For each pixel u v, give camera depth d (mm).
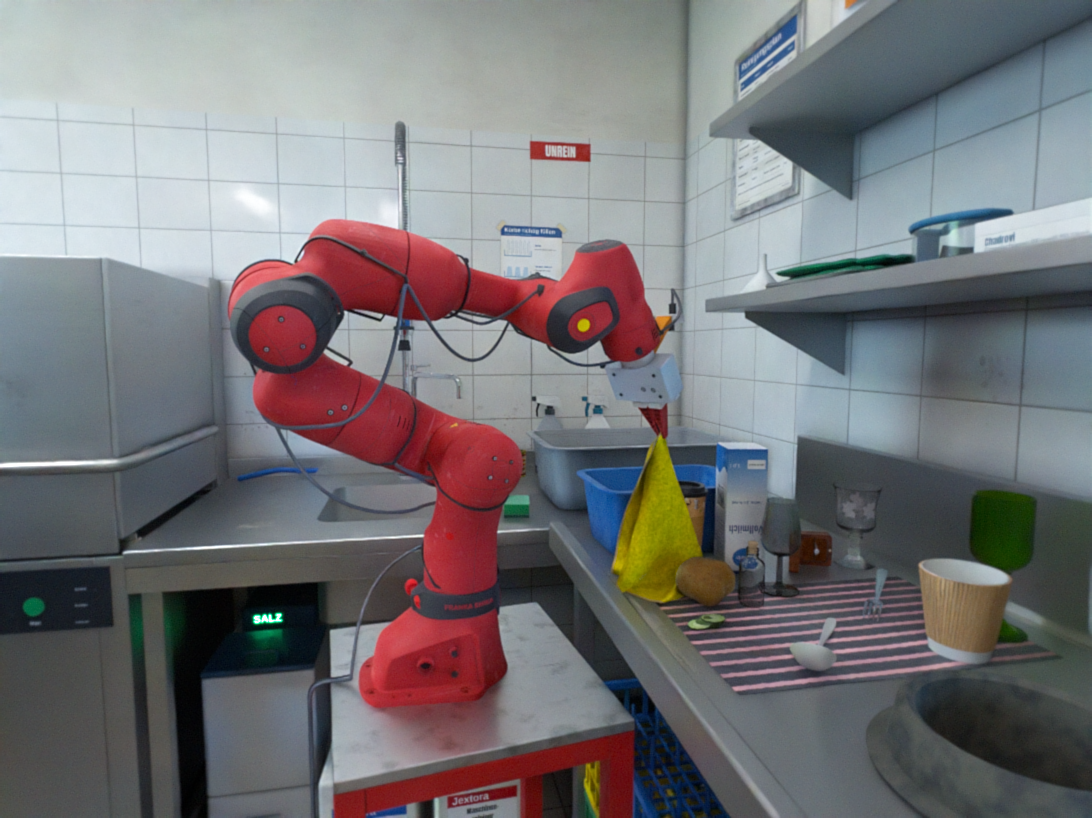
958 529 1074
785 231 1614
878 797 574
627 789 846
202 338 1791
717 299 1346
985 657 814
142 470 1389
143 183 1884
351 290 746
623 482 1410
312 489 1830
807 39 1511
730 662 820
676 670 766
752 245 1773
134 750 1331
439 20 2004
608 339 954
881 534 1253
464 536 895
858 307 1234
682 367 2254
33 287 1226
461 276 824
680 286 2234
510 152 2082
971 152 1072
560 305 874
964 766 538
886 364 1274
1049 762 643
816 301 1079
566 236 2141
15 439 1242
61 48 1814
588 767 1375
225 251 1942
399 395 854
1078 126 898
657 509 1053
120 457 1245
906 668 805
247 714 1527
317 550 1340
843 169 1355
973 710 677
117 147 1863
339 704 875
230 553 1307
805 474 1497
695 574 981
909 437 1217
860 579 1116
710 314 2033
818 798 573
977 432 1069
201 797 1548
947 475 1094
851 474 1337
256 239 1956
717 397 1994
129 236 1888
